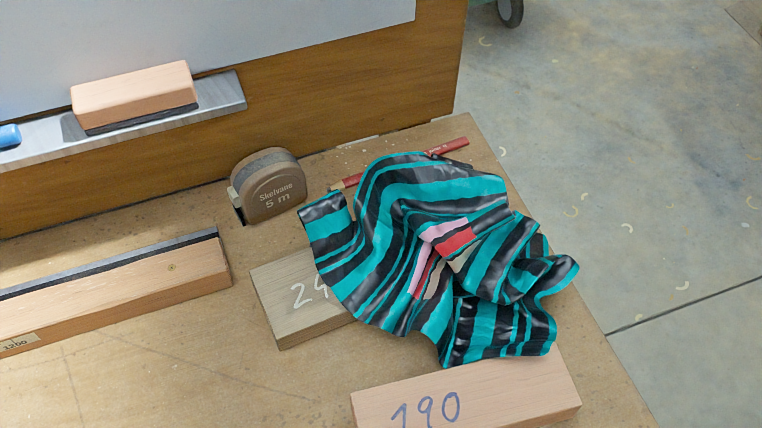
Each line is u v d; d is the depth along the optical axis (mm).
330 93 700
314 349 632
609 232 1787
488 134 1975
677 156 1936
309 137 742
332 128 744
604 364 627
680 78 2115
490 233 621
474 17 2266
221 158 718
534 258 645
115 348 631
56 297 621
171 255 647
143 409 599
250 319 649
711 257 1747
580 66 2140
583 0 2323
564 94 2070
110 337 637
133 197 717
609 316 1649
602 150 1946
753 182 1887
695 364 1581
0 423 590
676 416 1512
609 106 2044
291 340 621
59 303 617
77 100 557
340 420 595
